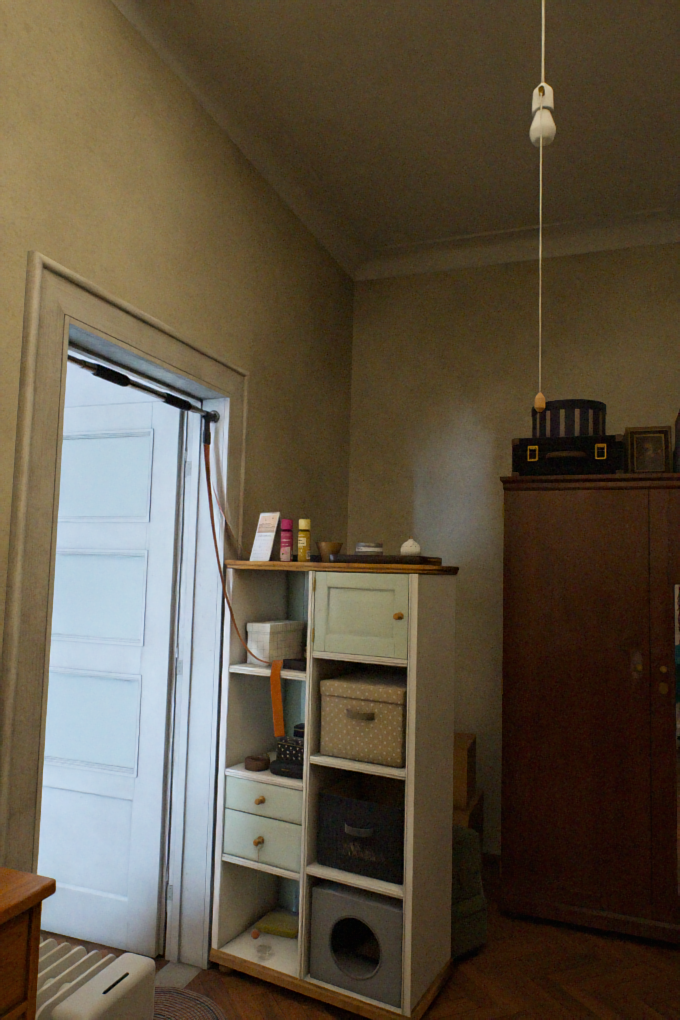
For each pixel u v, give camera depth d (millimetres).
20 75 1775
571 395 3630
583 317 3642
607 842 2856
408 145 2979
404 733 2307
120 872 2698
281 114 2798
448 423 3844
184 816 2625
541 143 1560
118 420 2858
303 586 2918
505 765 3019
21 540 1735
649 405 3496
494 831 3585
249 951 2516
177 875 2605
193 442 2737
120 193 2139
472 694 3680
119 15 2137
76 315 1934
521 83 2583
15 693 1716
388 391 3981
